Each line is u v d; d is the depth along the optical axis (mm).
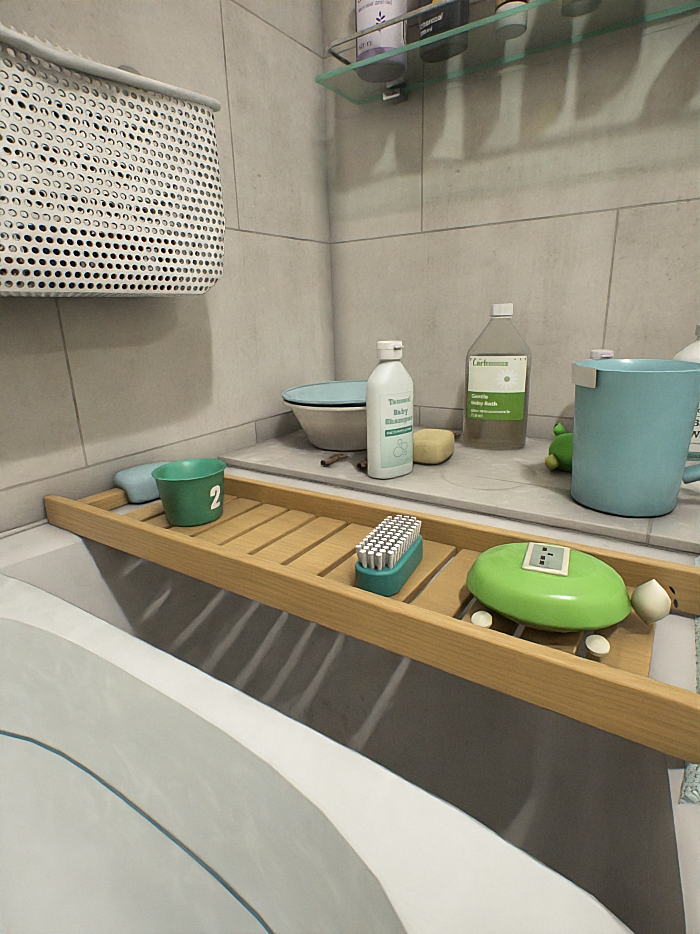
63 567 541
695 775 244
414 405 962
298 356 941
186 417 747
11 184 407
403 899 191
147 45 623
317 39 871
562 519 529
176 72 660
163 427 716
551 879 195
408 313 922
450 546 466
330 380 1036
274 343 883
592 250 739
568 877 405
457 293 863
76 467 619
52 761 386
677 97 646
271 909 265
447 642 315
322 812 227
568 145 723
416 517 483
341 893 218
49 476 594
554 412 825
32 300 554
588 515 533
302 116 866
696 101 637
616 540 504
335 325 1014
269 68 791
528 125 744
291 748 257
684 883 209
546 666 282
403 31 741
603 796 361
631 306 729
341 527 523
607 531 507
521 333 822
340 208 944
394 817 221
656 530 493
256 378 857
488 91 761
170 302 698
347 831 216
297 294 916
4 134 399
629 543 498
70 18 548
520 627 482
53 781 387
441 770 549
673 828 233
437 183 836
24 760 398
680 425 488
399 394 642
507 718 499
